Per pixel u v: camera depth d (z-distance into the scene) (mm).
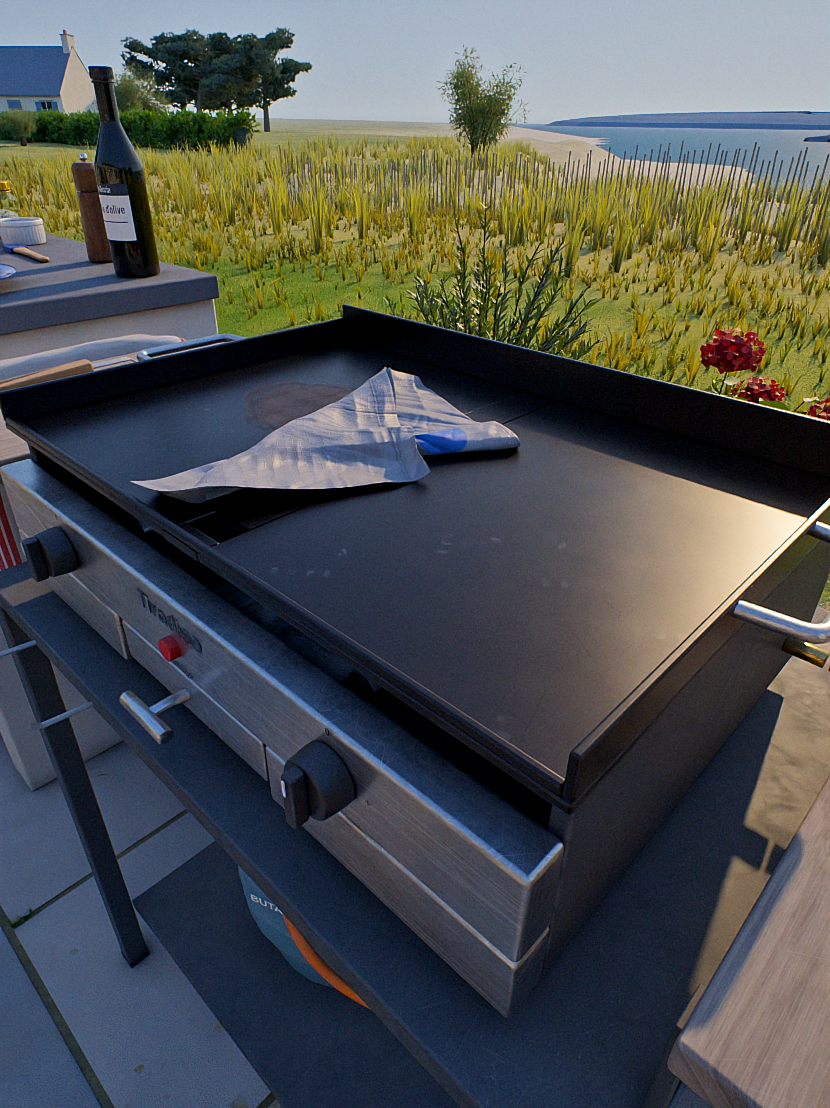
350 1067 864
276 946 891
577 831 321
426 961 408
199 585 487
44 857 1267
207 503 511
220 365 777
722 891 447
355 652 361
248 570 436
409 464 552
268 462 538
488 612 401
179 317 1245
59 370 890
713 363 851
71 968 1102
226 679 450
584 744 279
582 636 383
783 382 3447
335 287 5531
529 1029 378
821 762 539
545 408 688
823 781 523
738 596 368
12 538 1019
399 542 466
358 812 387
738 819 494
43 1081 973
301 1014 915
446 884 348
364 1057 874
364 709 386
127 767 1444
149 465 566
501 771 485
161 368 728
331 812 372
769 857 469
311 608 402
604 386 665
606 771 305
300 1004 925
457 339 767
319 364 804
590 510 508
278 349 824
